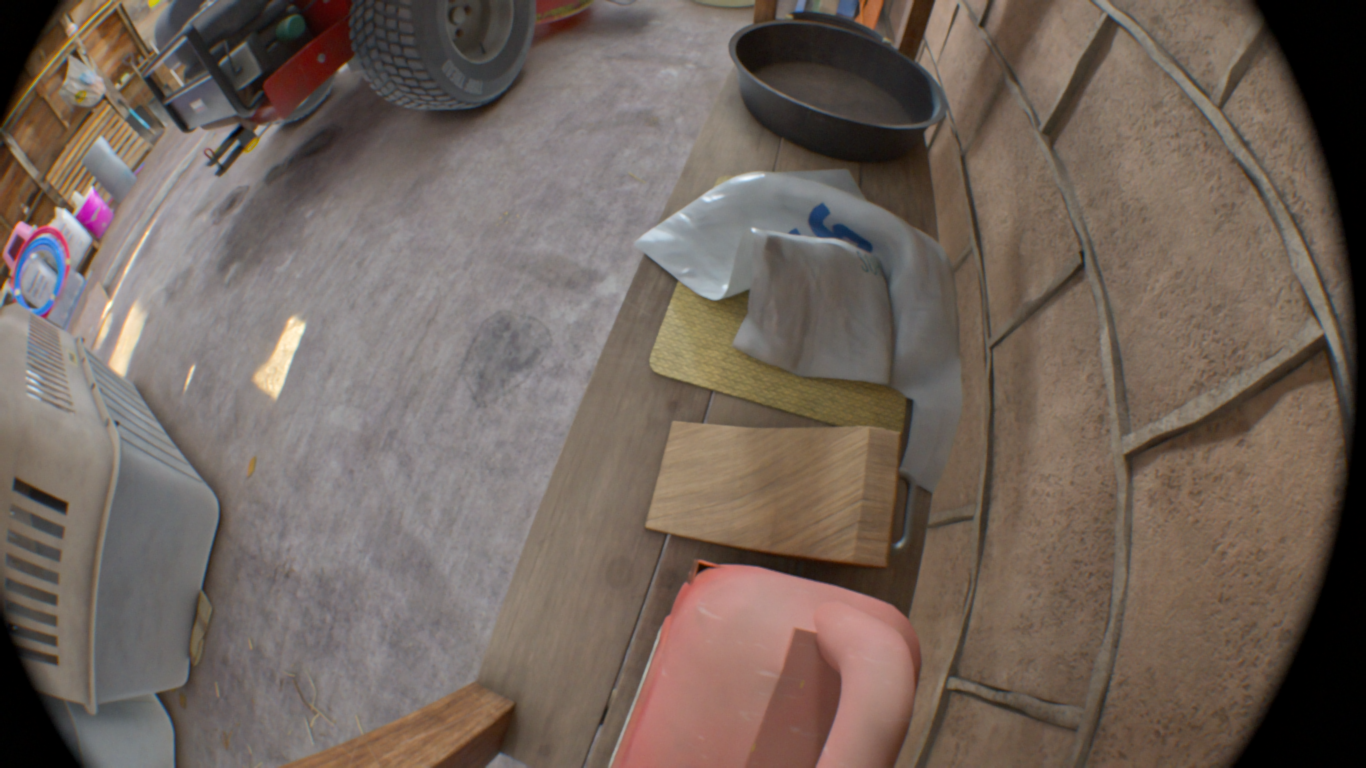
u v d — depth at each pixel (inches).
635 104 43.00
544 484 26.70
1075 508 9.58
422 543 25.11
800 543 11.31
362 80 54.84
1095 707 5.01
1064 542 9.56
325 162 44.34
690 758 5.79
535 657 12.49
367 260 35.61
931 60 31.13
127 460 15.22
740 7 56.28
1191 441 5.30
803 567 13.50
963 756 8.92
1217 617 2.69
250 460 27.45
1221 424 4.30
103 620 9.78
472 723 9.14
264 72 28.35
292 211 40.69
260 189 44.47
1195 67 3.72
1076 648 7.03
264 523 25.26
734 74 25.69
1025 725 7.23
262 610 22.17
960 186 24.39
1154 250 7.41
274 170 46.04
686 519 13.70
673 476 14.64
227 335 33.44
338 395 29.83
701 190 20.66
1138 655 4.65
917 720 12.70
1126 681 4.58
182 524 20.20
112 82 51.65
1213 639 2.52
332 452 27.83
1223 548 3.29
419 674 21.33
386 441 28.14
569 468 15.27
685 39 50.33
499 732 10.52
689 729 6.13
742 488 13.37
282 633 21.58
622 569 13.76
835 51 24.76
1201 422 5.00
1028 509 12.12
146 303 38.23
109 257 49.17
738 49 22.45
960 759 8.96
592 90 44.83
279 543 24.65
